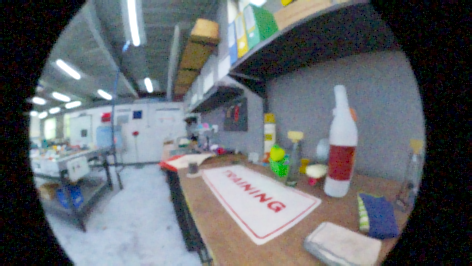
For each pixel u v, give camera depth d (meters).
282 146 0.691
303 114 0.548
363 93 0.250
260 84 0.726
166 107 3.863
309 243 0.103
